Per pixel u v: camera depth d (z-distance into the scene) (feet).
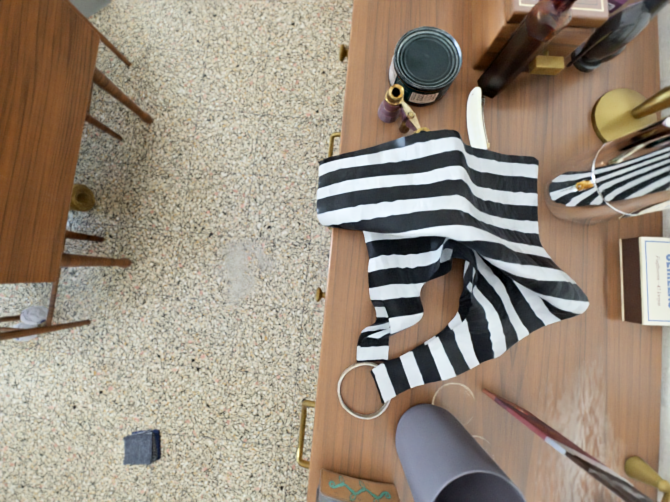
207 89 3.951
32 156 2.183
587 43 0.959
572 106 1.021
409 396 0.942
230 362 3.665
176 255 3.771
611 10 1.038
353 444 0.930
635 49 1.040
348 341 0.956
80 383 3.641
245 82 3.960
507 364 0.950
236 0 4.058
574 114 1.019
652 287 0.899
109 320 3.704
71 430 3.594
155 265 3.760
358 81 1.027
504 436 0.932
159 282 3.743
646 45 1.041
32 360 3.662
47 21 2.179
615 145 0.754
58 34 2.275
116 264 3.505
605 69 1.033
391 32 1.042
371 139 1.010
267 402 3.627
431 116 1.017
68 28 2.351
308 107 3.932
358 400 0.941
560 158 1.006
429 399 0.941
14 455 3.568
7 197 2.041
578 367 0.949
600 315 0.963
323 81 3.962
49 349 3.673
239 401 3.627
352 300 0.966
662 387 0.965
